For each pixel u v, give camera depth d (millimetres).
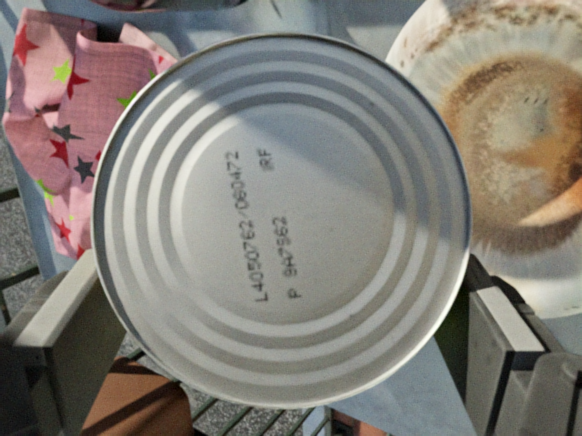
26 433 56
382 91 102
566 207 225
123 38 369
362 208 98
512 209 243
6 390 69
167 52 355
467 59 211
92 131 395
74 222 449
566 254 218
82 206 446
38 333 82
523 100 223
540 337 90
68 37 411
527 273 230
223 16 317
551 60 204
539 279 225
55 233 540
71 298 92
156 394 590
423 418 335
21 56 427
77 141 405
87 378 94
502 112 230
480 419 90
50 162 470
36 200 543
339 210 98
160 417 568
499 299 94
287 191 98
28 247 2453
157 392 594
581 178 218
